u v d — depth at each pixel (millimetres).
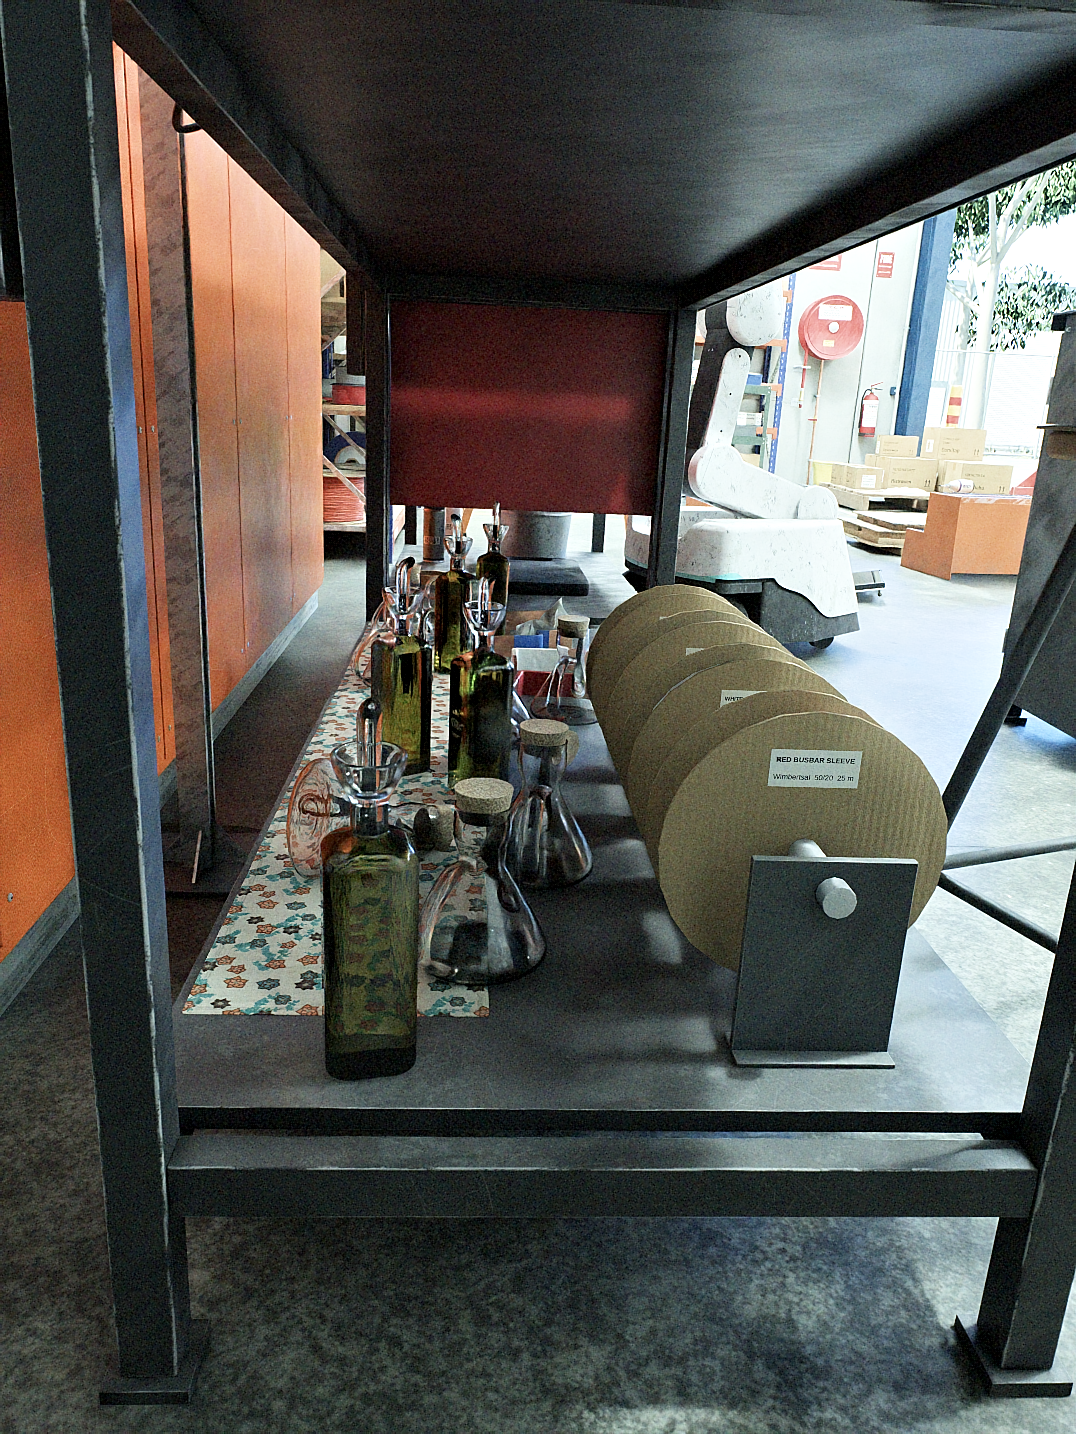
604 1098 733
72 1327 768
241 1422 703
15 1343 753
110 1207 676
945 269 9562
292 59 768
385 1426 705
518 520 3141
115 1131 659
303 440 2898
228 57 771
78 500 547
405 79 804
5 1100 1006
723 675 953
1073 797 1974
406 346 2214
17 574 1100
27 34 485
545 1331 783
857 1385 752
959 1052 806
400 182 1190
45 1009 1154
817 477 9874
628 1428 712
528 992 860
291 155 1031
